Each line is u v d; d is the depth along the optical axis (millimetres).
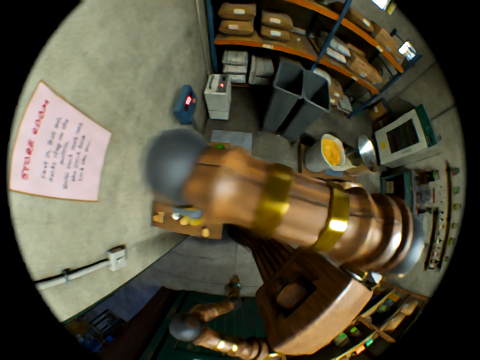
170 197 96
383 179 1635
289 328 188
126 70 315
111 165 370
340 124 1896
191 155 94
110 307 1037
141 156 566
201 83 1272
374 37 393
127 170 471
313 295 242
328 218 66
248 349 167
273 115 1317
